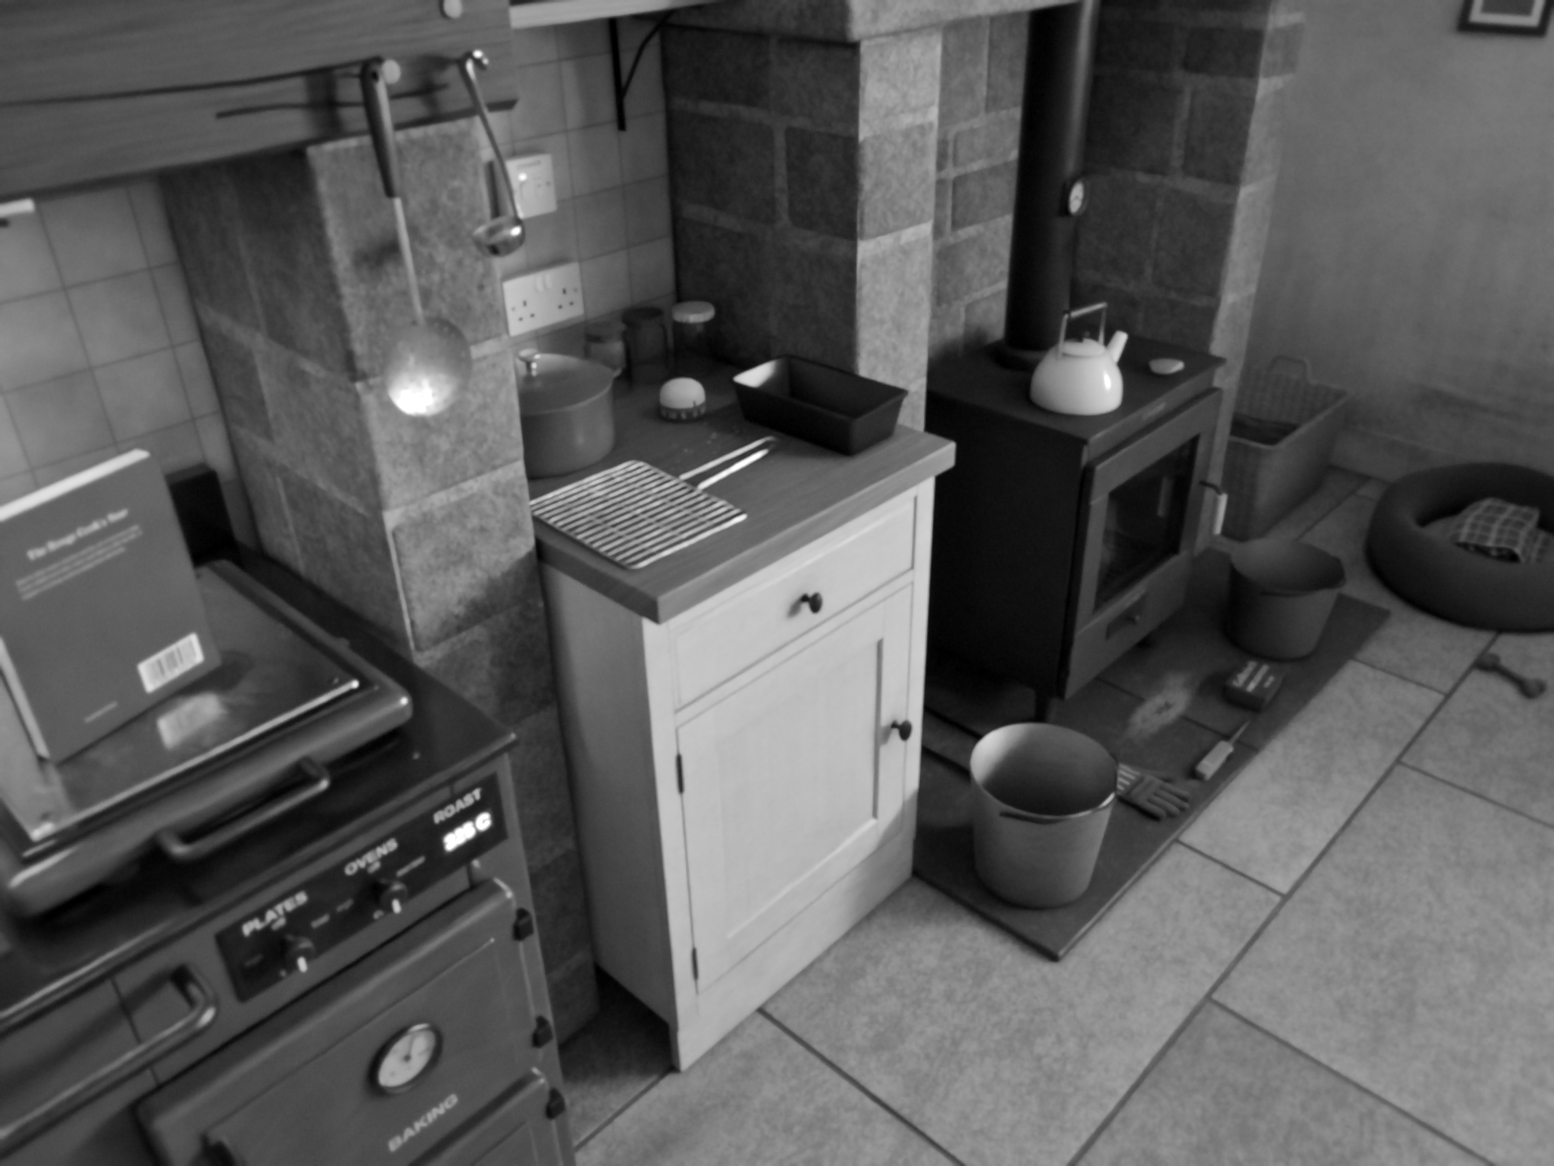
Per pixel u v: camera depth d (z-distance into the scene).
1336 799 2.494
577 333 2.027
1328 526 3.462
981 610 2.624
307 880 1.187
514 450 1.517
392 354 1.265
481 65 1.235
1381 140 3.347
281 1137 1.213
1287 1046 1.997
